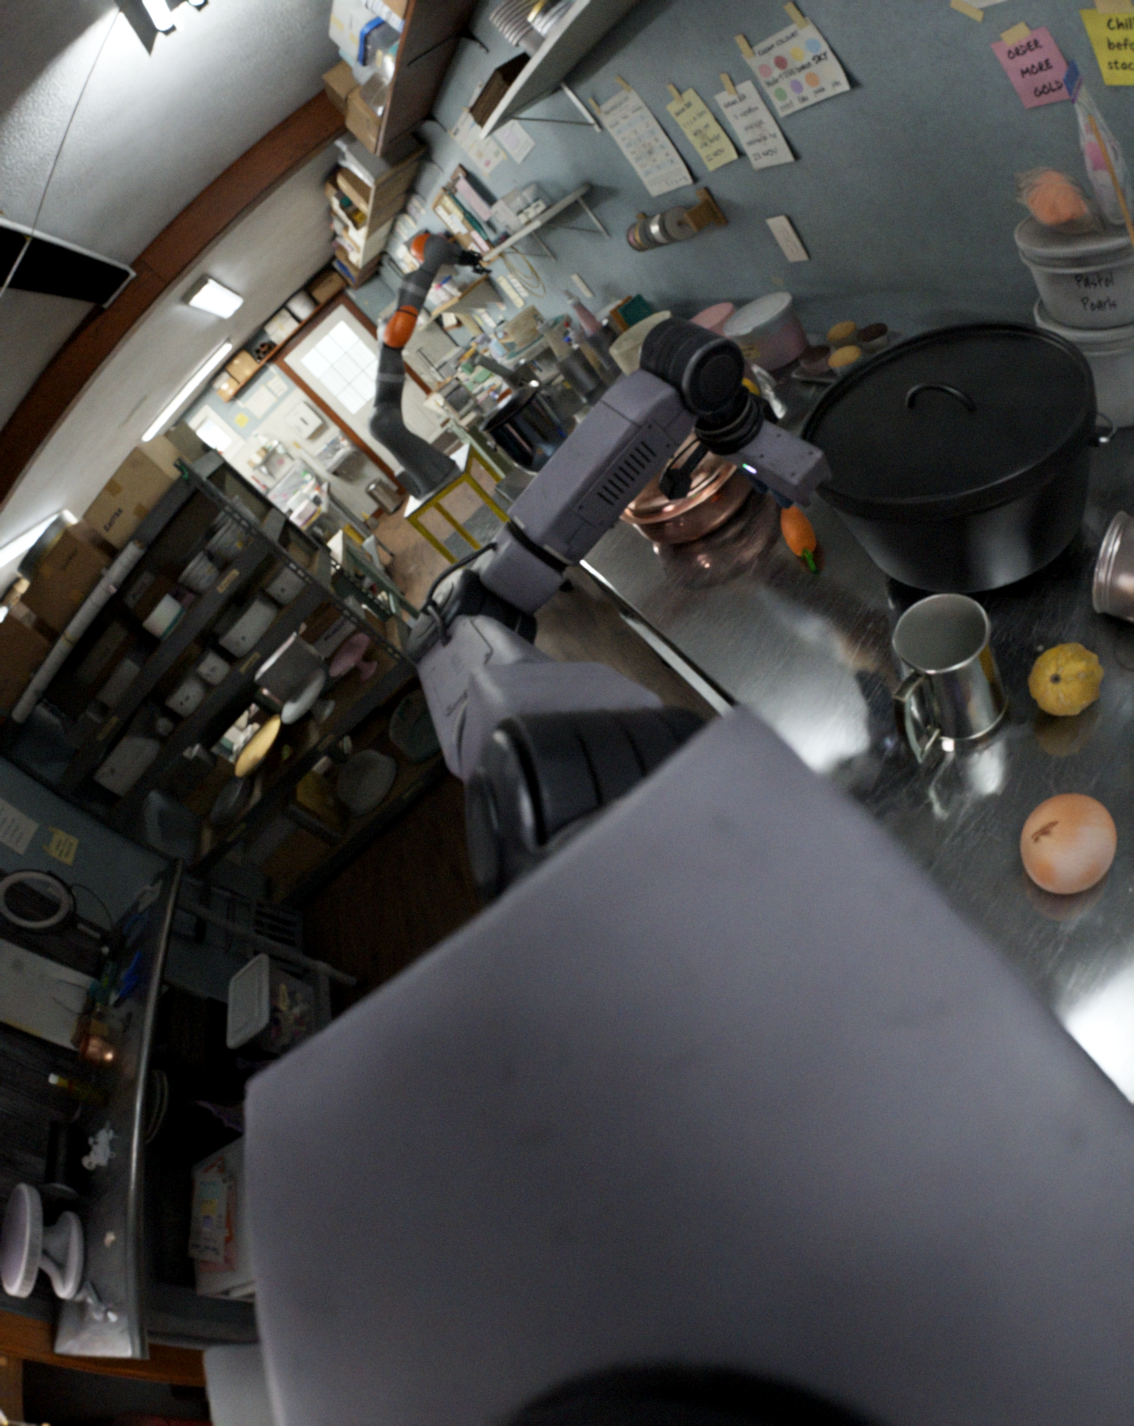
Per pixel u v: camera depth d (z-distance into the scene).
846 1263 0.054
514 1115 0.102
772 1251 0.061
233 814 2.535
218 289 2.998
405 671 2.411
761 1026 0.088
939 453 0.498
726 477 0.902
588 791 0.211
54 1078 1.069
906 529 0.510
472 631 0.443
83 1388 0.788
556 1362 0.062
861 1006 0.080
